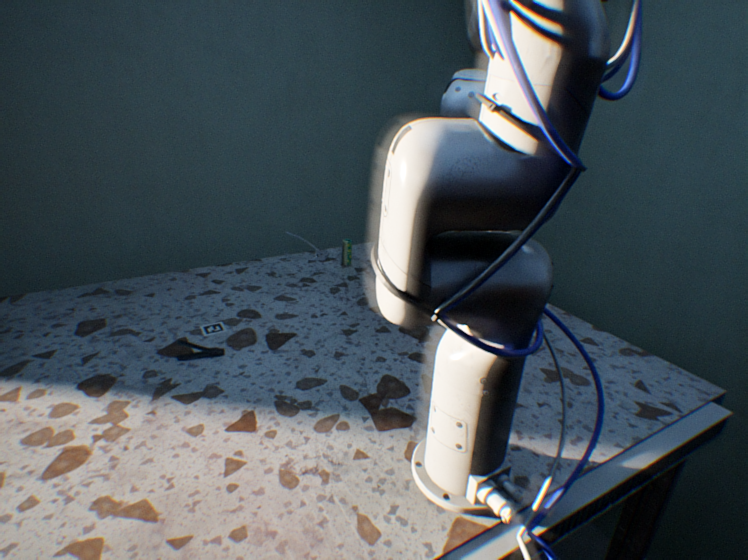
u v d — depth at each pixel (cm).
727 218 100.2
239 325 88.5
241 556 45.0
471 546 47.1
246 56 111.9
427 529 48.4
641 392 72.3
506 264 40.7
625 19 111.4
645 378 76.0
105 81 99.3
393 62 132.6
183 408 65.3
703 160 102.3
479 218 36.3
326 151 132.0
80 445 58.0
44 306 93.4
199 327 87.3
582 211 130.9
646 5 106.8
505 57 29.4
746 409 103.6
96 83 98.6
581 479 55.8
